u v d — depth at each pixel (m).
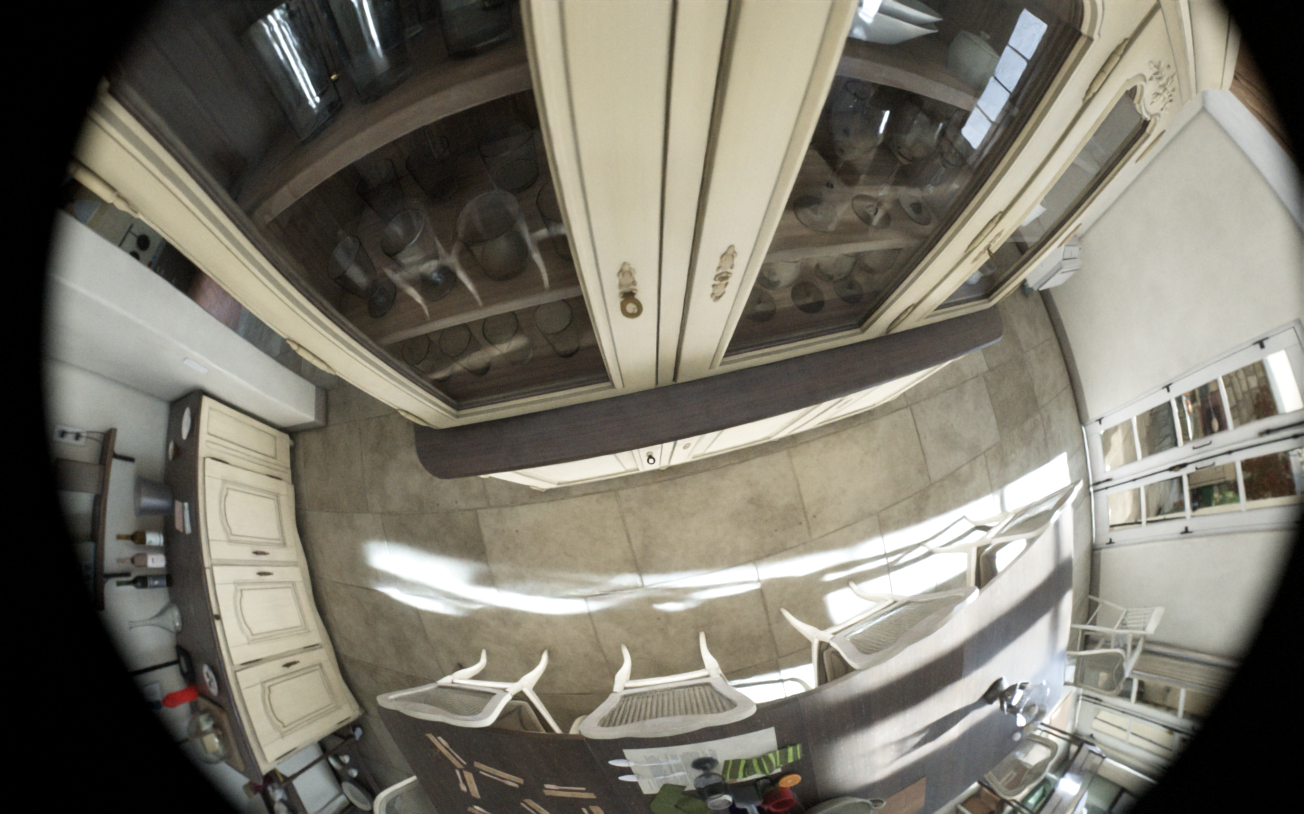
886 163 0.609
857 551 1.559
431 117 0.198
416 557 1.382
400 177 0.538
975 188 0.381
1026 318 2.155
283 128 0.204
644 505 1.607
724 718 0.561
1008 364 1.987
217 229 0.100
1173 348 0.770
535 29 0.138
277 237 0.259
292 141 0.184
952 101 0.267
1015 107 0.291
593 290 0.401
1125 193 0.980
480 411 0.672
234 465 0.776
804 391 0.825
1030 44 0.195
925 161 0.551
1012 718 0.485
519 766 0.509
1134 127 0.207
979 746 0.455
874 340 0.881
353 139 0.173
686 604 1.449
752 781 0.545
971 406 1.858
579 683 1.239
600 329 0.485
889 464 1.722
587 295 0.413
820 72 0.204
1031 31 0.178
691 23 0.168
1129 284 1.173
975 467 1.723
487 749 0.521
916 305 0.731
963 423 1.818
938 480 1.698
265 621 0.522
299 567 1.026
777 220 0.362
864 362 0.859
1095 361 1.668
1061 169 0.302
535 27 0.137
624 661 1.315
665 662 1.326
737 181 0.306
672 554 1.534
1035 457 1.748
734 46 0.184
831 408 1.222
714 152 0.275
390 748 0.686
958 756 0.457
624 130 0.233
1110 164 0.291
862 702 0.679
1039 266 1.736
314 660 0.692
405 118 0.186
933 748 0.517
